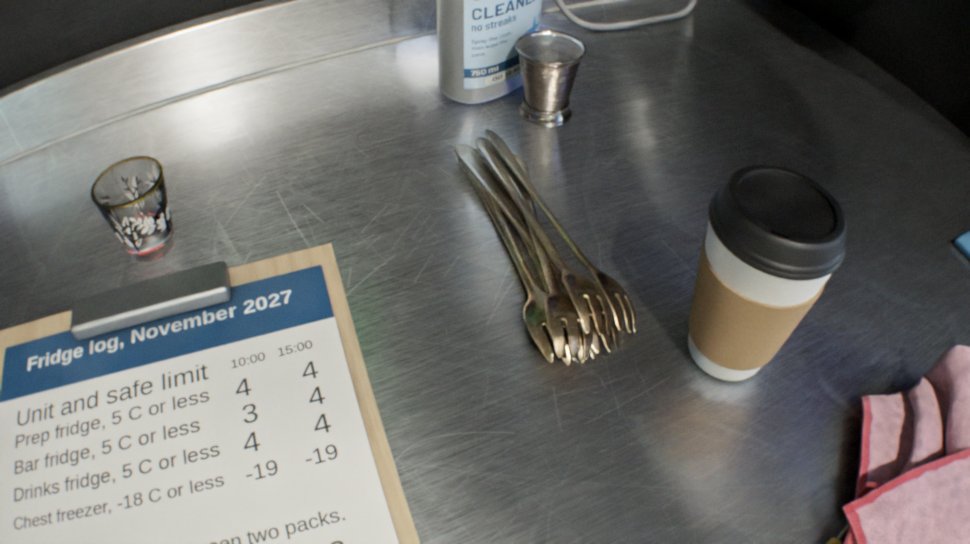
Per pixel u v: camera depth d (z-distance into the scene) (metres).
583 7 0.640
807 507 0.292
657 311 0.374
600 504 0.296
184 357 0.338
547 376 0.343
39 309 0.361
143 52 0.475
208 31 0.492
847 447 0.314
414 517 0.289
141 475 0.290
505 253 0.402
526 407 0.330
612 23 0.603
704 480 0.303
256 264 0.387
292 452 0.304
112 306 0.345
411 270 0.391
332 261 0.390
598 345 0.348
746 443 0.317
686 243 0.412
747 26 0.635
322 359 0.341
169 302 0.349
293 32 0.530
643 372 0.346
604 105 0.515
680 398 0.335
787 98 0.540
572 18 0.592
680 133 0.493
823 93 0.552
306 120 0.494
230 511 0.282
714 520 0.289
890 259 0.409
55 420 0.305
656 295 0.382
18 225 0.413
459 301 0.376
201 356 0.339
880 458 0.294
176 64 0.497
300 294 0.371
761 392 0.338
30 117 0.455
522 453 0.313
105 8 0.457
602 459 0.311
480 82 0.493
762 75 0.565
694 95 0.532
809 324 0.369
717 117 0.512
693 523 0.289
